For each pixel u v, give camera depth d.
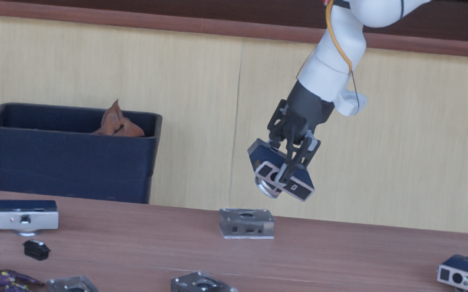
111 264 2.133
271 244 2.281
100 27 4.230
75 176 3.923
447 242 2.363
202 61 4.251
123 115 4.144
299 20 4.190
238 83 4.269
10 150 3.888
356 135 4.308
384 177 4.350
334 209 4.394
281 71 4.250
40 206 2.221
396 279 2.170
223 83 4.271
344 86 1.959
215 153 4.349
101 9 4.102
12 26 4.242
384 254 2.278
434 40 4.084
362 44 1.930
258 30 4.099
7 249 2.159
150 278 2.089
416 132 4.296
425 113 4.274
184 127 4.325
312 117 1.964
